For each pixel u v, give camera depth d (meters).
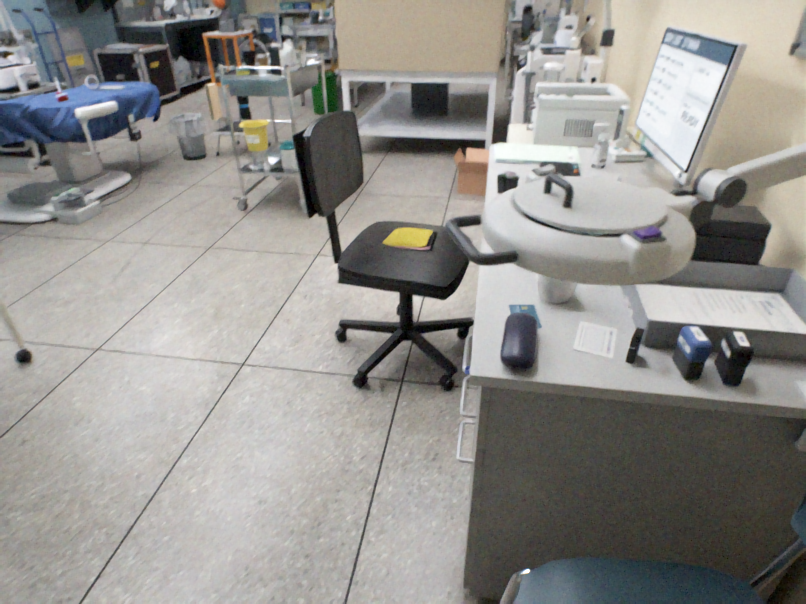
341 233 3.160
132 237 3.137
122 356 2.134
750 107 1.433
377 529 1.450
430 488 1.565
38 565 1.368
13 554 1.396
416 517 1.481
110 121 3.602
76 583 1.326
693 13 1.917
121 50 6.030
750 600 0.838
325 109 3.682
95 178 3.834
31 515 1.498
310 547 1.405
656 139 1.558
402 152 4.646
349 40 4.085
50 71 5.653
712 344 0.921
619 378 0.874
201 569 1.355
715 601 0.833
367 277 1.735
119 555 1.390
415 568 1.352
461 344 2.184
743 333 0.850
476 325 1.012
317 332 2.268
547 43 3.797
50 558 1.385
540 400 0.903
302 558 1.379
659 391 0.845
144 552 1.397
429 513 1.492
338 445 1.714
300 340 2.219
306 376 2.016
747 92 1.457
